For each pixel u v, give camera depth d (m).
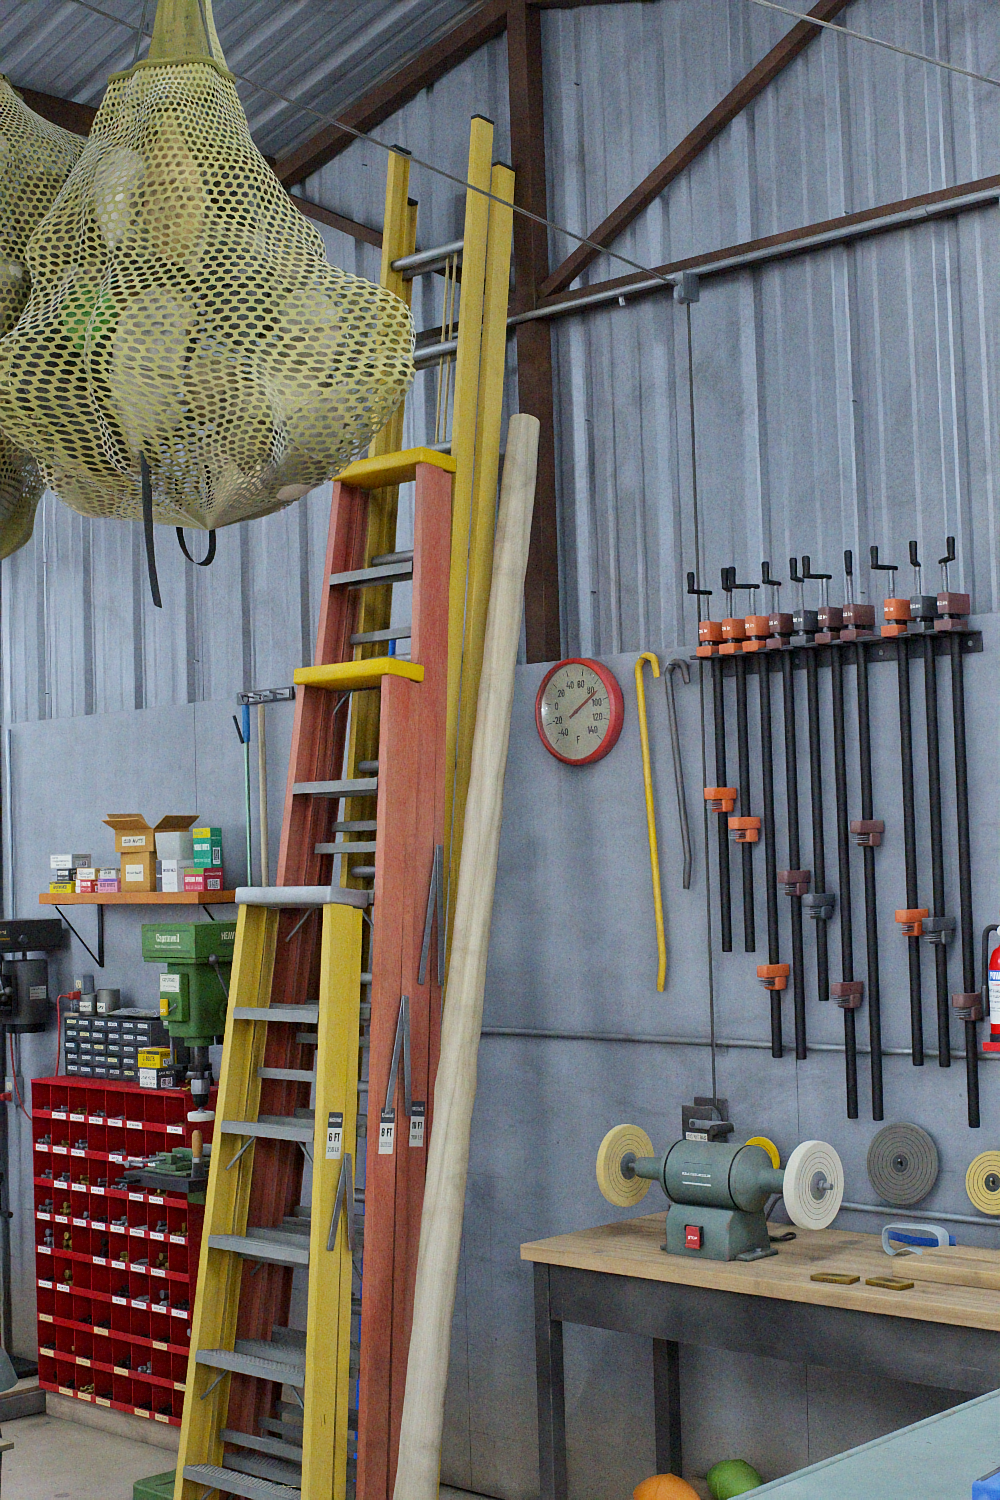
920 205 5.154
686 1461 5.572
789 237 5.429
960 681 4.977
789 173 5.522
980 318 5.117
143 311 3.990
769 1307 4.701
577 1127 5.860
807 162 5.486
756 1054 5.435
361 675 5.645
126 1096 6.832
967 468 5.169
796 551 5.492
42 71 6.204
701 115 5.730
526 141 6.076
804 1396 5.311
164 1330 6.757
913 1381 4.435
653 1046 5.675
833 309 5.420
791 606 5.504
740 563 5.618
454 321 6.392
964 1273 4.529
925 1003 5.084
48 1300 7.194
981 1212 4.966
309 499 6.886
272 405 3.838
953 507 5.185
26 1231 7.741
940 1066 4.992
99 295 4.023
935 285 5.209
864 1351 4.523
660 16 5.875
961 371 5.186
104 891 7.083
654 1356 5.509
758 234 5.624
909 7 5.267
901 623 5.088
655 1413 5.504
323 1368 5.230
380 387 3.920
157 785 7.220
